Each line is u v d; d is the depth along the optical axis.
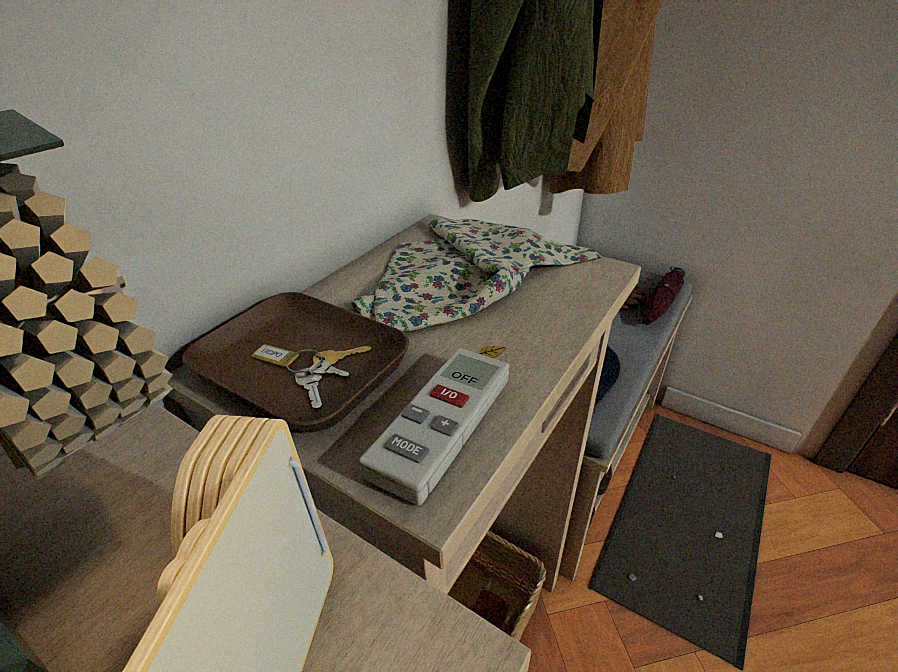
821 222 1.066
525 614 0.910
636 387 0.954
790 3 0.913
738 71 1.007
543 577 0.966
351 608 0.230
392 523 0.333
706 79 1.044
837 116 0.960
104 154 0.362
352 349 0.473
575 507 0.964
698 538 1.185
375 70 0.559
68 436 0.186
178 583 0.128
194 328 0.471
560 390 0.450
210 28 0.396
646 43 0.884
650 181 1.215
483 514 0.453
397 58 0.582
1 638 0.190
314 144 0.520
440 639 0.219
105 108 0.354
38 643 0.221
